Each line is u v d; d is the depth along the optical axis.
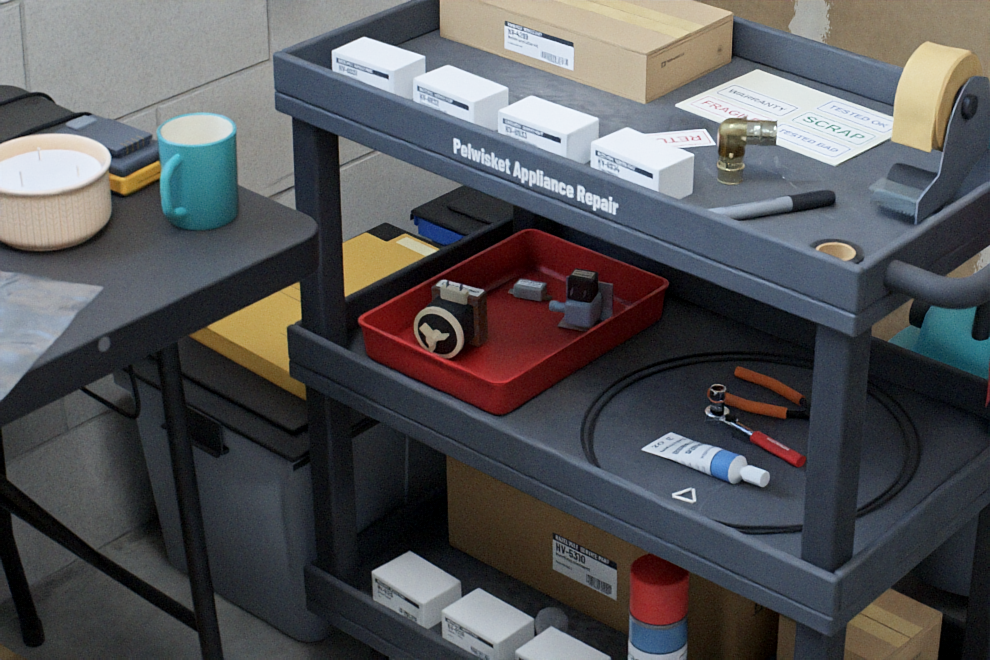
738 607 2.442
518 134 2.188
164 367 2.171
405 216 3.223
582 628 2.574
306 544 2.632
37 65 2.550
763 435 2.348
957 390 2.437
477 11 2.434
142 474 2.895
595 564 2.558
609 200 2.066
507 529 2.634
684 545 2.159
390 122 2.216
